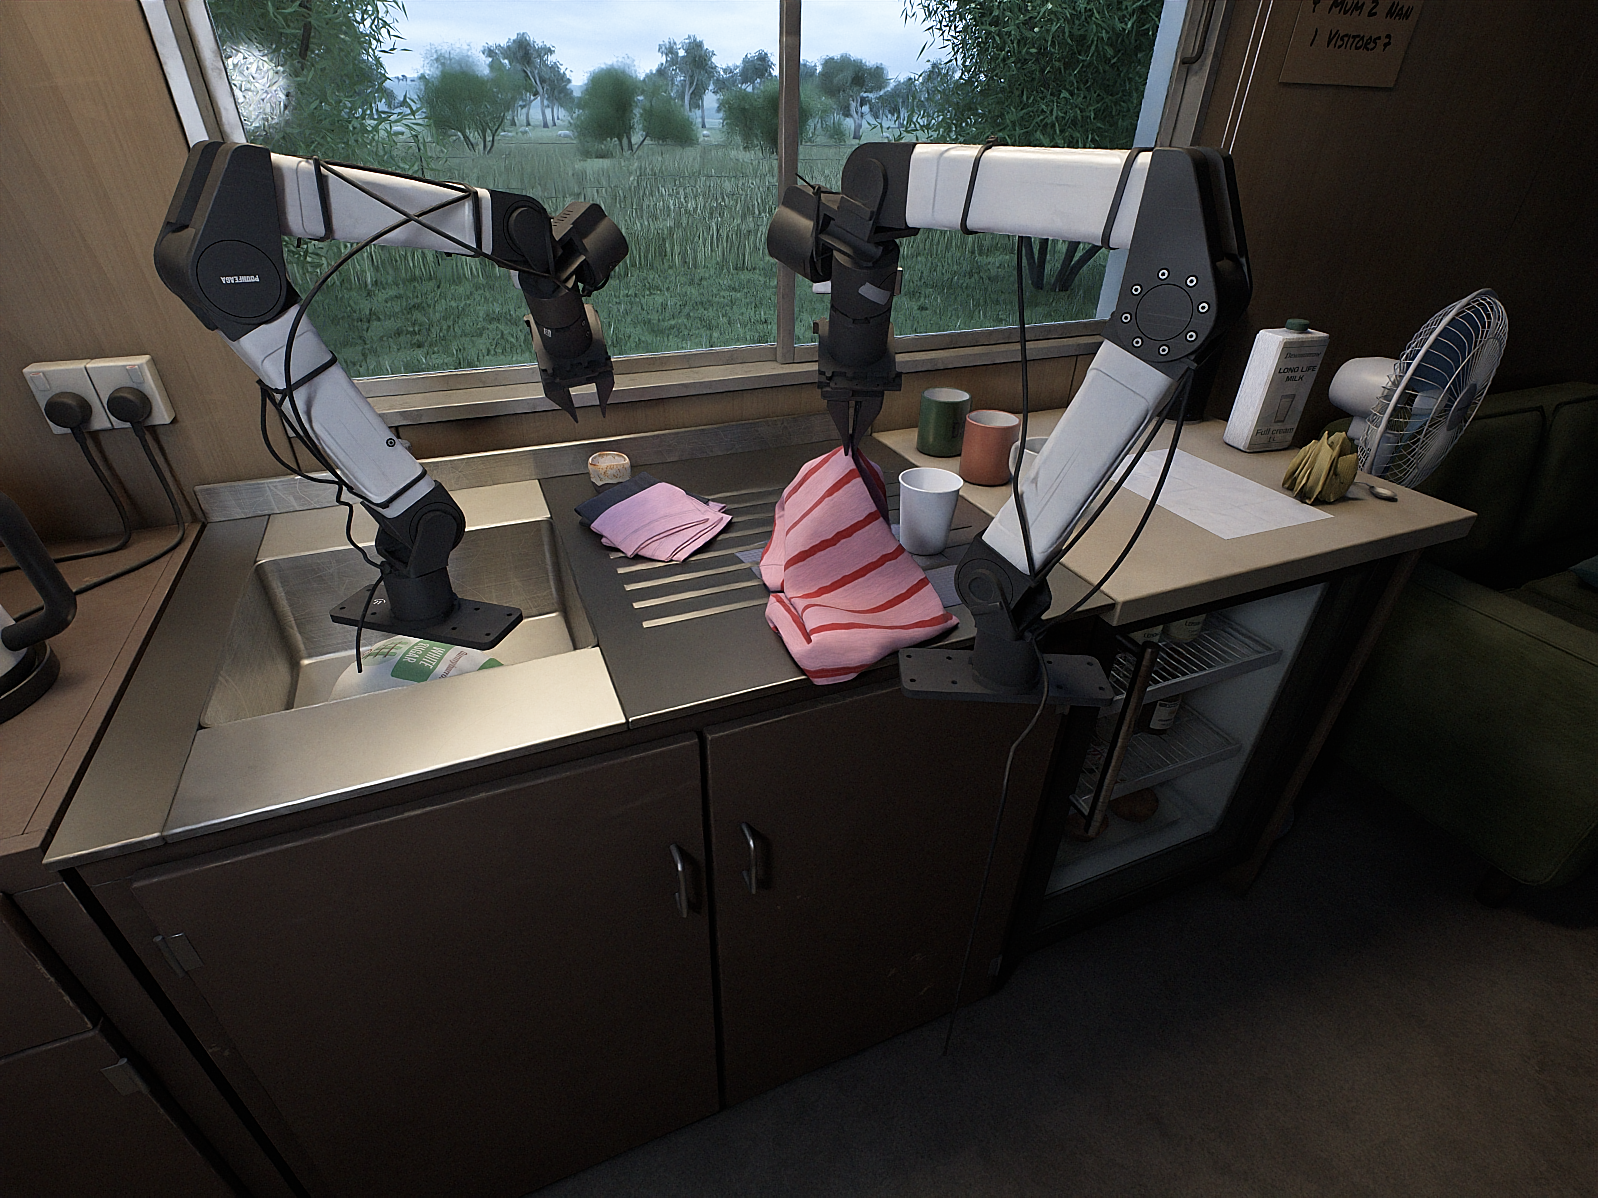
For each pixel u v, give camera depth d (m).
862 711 0.820
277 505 1.056
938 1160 1.201
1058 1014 1.402
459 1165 0.951
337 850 0.653
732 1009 1.012
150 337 0.925
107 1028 0.666
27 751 0.660
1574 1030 1.390
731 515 1.078
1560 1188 1.180
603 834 0.764
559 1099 0.962
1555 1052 1.356
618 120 35.688
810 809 0.868
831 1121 1.246
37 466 0.945
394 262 8.594
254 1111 0.797
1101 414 0.571
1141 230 0.489
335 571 0.992
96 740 0.679
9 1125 0.665
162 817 0.600
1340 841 1.755
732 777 0.794
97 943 0.633
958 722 0.893
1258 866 1.573
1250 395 1.286
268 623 0.944
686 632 0.828
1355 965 1.493
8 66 0.775
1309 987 1.453
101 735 0.688
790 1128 1.236
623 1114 1.037
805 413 1.313
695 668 0.773
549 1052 0.907
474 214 0.687
